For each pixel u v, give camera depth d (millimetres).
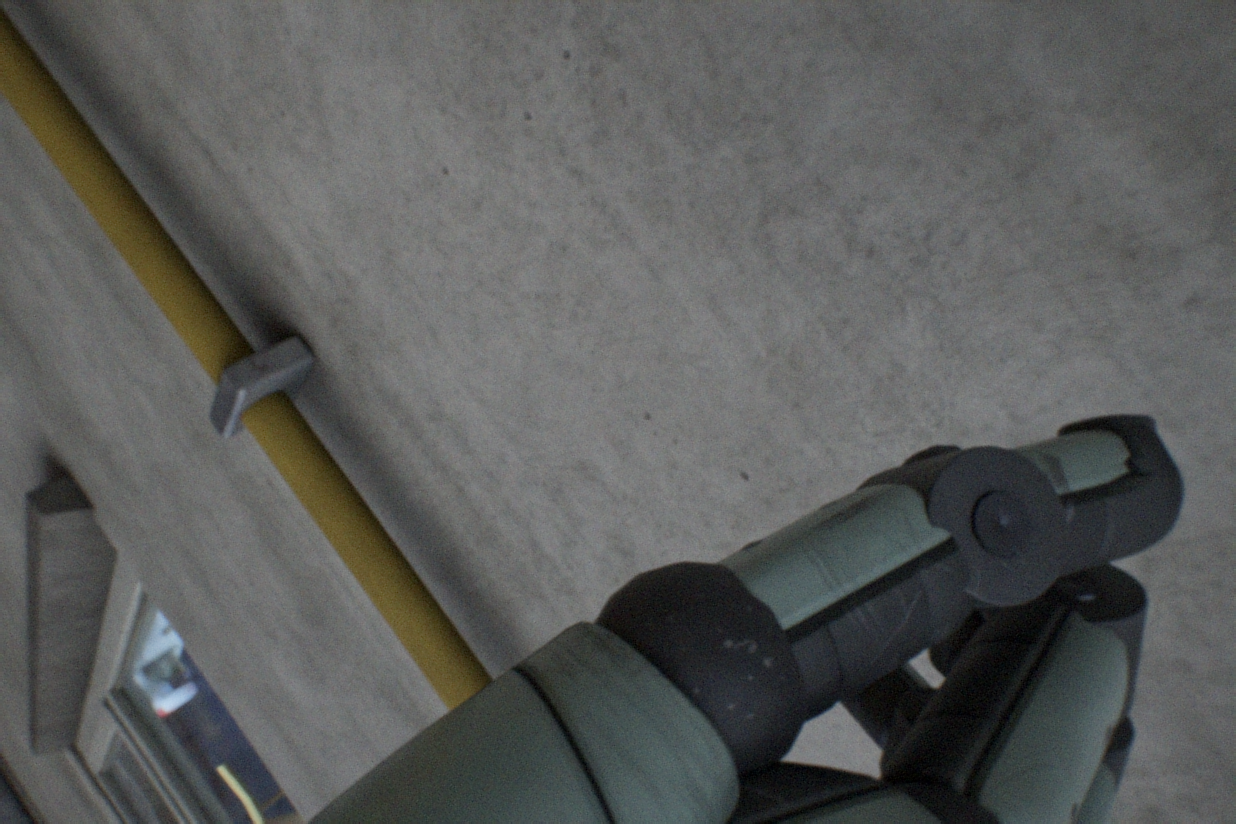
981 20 178
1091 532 111
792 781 94
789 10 202
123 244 421
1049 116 177
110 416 663
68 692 1408
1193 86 161
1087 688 110
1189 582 199
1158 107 166
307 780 738
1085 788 107
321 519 409
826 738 299
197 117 394
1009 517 107
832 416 241
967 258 199
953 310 207
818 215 218
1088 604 122
